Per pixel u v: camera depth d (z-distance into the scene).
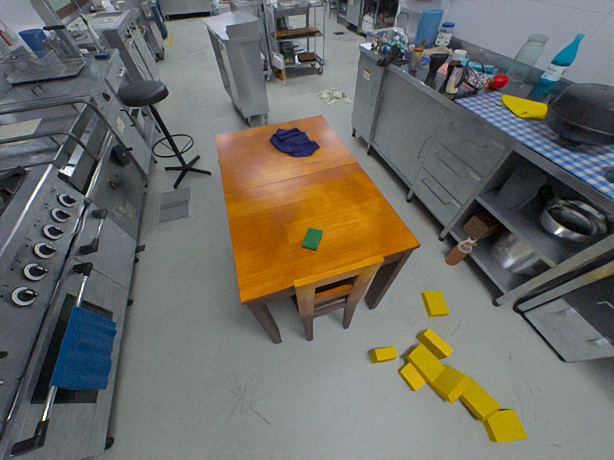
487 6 1.633
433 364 1.197
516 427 1.079
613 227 1.205
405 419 1.151
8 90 1.672
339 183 1.093
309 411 1.181
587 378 1.230
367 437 1.114
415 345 1.352
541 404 1.170
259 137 1.359
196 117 3.124
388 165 2.375
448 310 1.468
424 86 1.488
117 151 1.742
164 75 4.107
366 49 1.959
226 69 2.609
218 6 3.295
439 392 1.168
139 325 1.469
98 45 2.117
